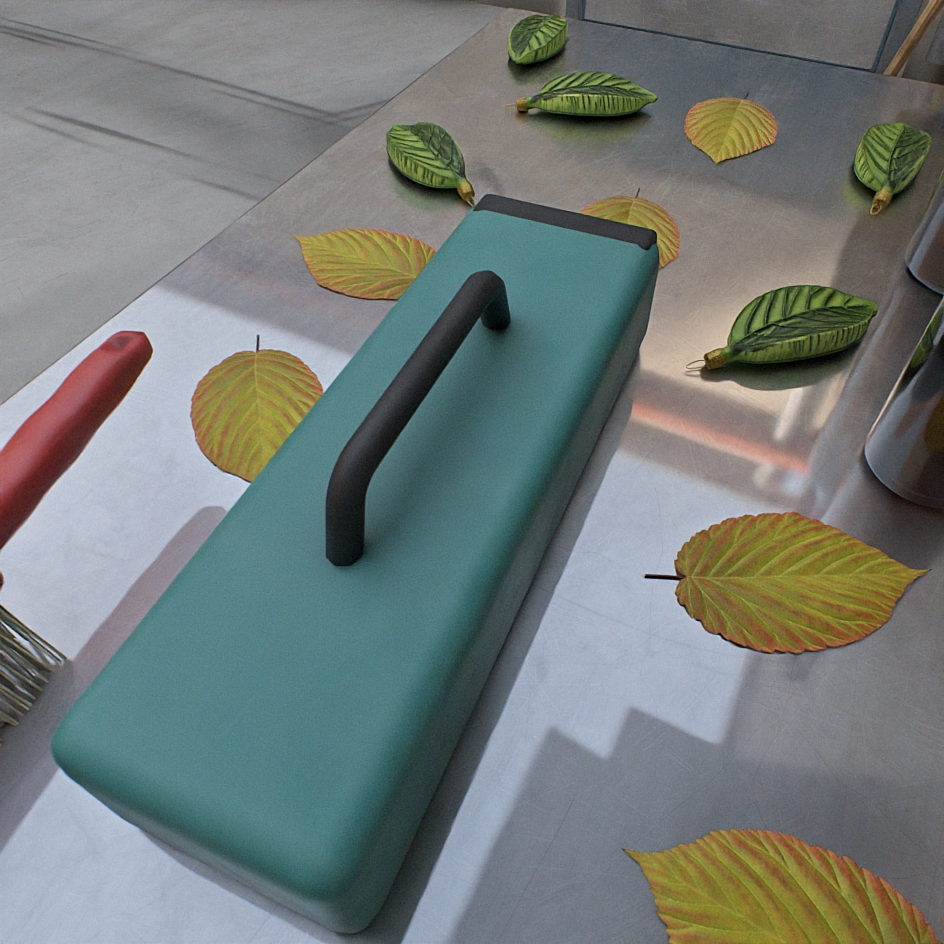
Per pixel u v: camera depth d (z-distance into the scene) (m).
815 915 0.257
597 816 0.283
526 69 0.688
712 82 0.665
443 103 0.648
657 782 0.290
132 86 2.609
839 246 0.508
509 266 0.383
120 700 0.241
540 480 0.300
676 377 0.431
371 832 0.221
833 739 0.299
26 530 0.371
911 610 0.335
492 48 0.718
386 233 0.525
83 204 2.138
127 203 2.137
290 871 0.212
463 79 0.677
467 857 0.275
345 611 0.260
